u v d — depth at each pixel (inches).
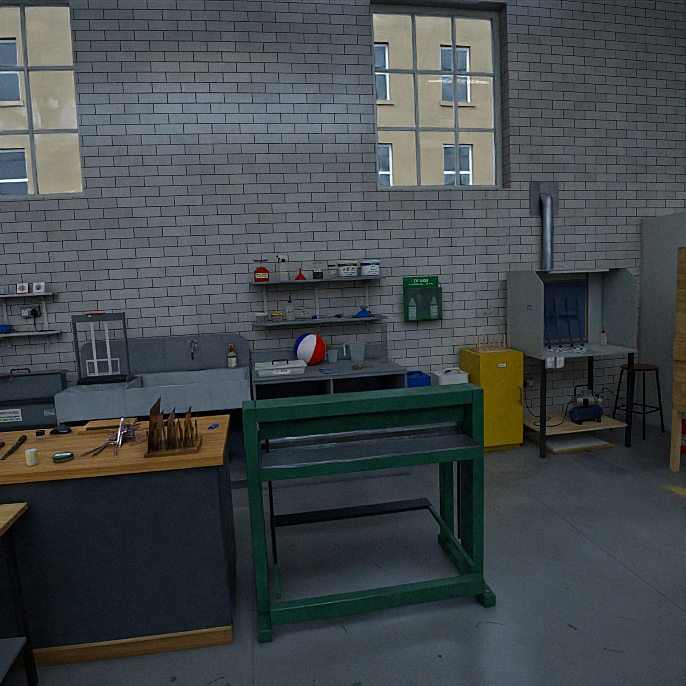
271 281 168.00
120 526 83.34
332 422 95.01
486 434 179.69
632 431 196.26
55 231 164.54
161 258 171.31
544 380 169.84
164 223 170.14
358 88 175.63
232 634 90.12
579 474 157.69
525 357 198.55
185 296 174.13
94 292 168.91
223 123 169.50
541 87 186.77
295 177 175.65
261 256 176.89
